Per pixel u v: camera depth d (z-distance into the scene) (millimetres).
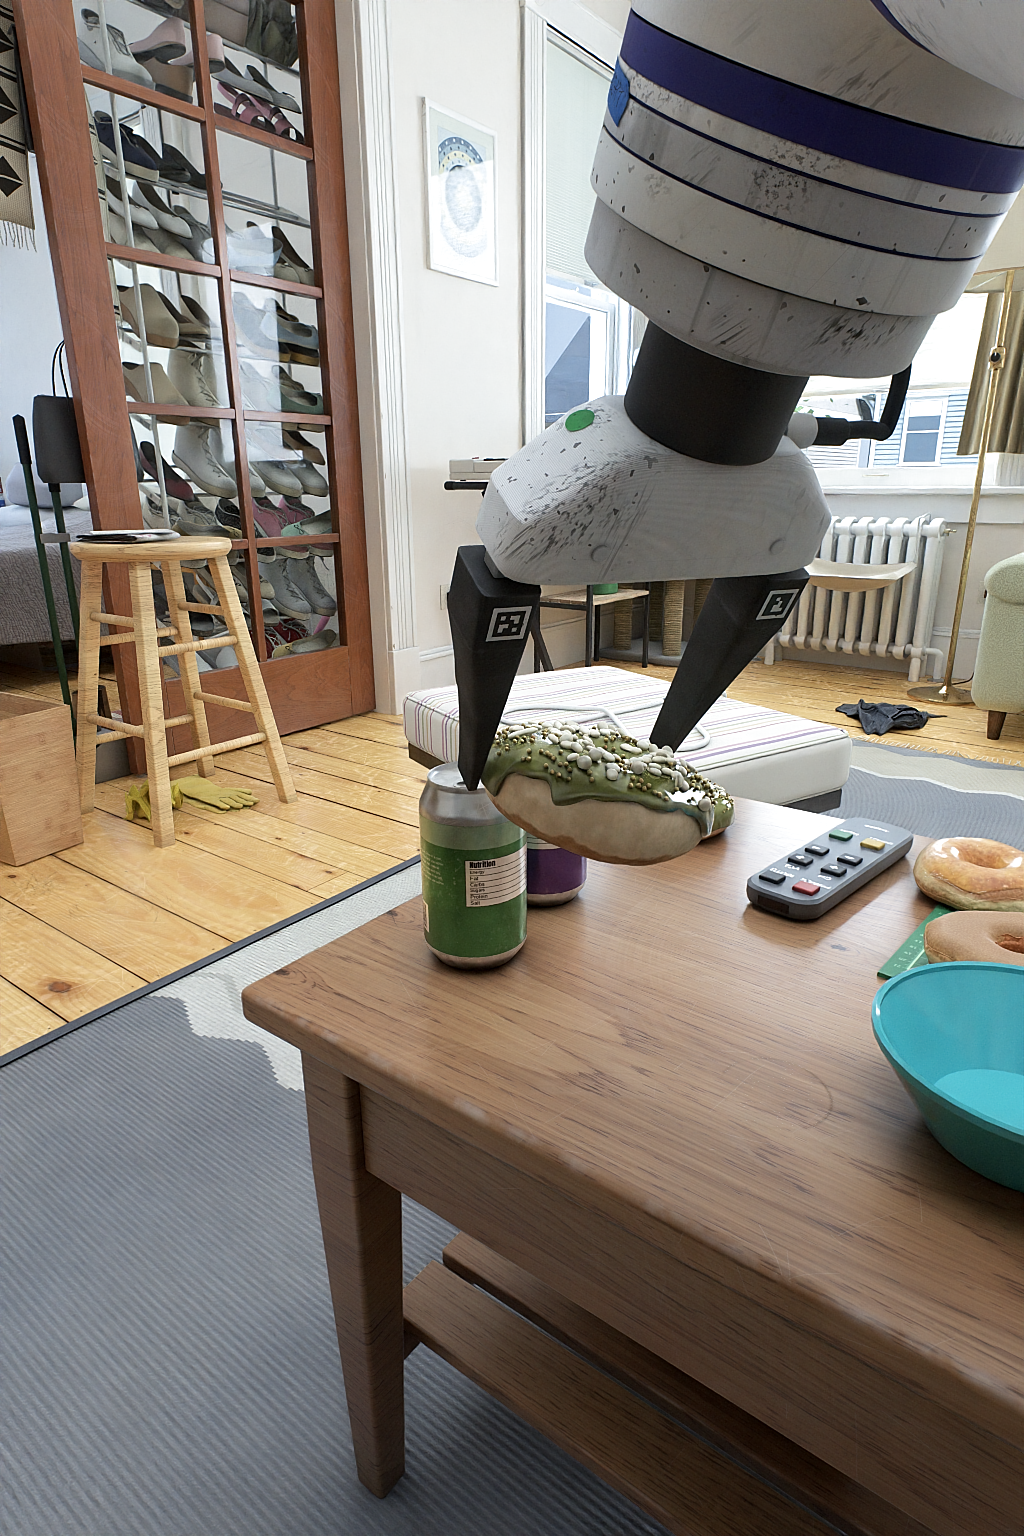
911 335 212
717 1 169
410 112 2514
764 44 167
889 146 172
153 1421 714
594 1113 420
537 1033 481
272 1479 671
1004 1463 332
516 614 277
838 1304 323
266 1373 751
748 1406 405
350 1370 625
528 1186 459
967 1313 318
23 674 3575
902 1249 344
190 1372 753
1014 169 185
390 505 2715
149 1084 1116
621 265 211
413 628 2892
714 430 241
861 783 2204
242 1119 1053
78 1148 1008
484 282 2865
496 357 3002
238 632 1966
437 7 2521
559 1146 399
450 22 2569
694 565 282
